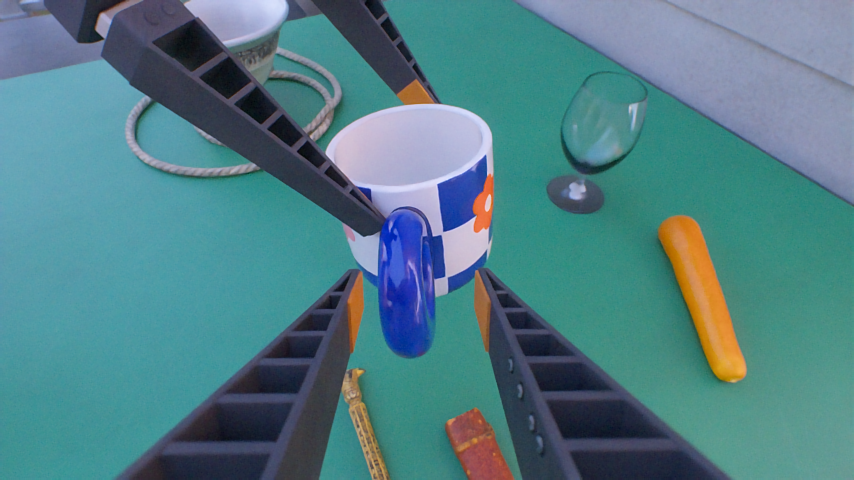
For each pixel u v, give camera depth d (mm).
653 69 798
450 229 221
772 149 674
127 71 162
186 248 503
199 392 396
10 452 362
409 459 362
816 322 451
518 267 491
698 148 633
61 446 366
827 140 611
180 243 508
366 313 451
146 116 667
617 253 506
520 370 97
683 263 463
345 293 141
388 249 178
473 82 741
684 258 464
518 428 99
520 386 95
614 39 846
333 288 145
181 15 162
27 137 631
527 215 543
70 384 400
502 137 644
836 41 565
